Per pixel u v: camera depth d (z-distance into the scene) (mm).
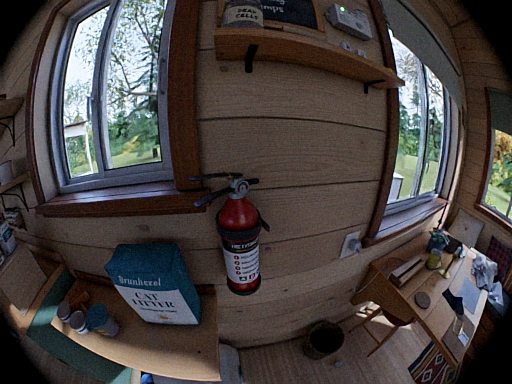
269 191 391
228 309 548
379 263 594
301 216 434
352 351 615
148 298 278
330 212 449
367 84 318
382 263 588
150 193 326
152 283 269
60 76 201
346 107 345
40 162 223
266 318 626
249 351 756
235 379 427
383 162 425
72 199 292
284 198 405
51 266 278
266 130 339
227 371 435
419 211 632
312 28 249
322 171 396
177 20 194
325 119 349
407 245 650
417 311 283
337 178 412
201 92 287
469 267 257
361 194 450
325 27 254
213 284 471
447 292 256
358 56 205
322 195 422
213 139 327
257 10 164
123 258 277
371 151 402
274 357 702
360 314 896
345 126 363
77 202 271
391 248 635
